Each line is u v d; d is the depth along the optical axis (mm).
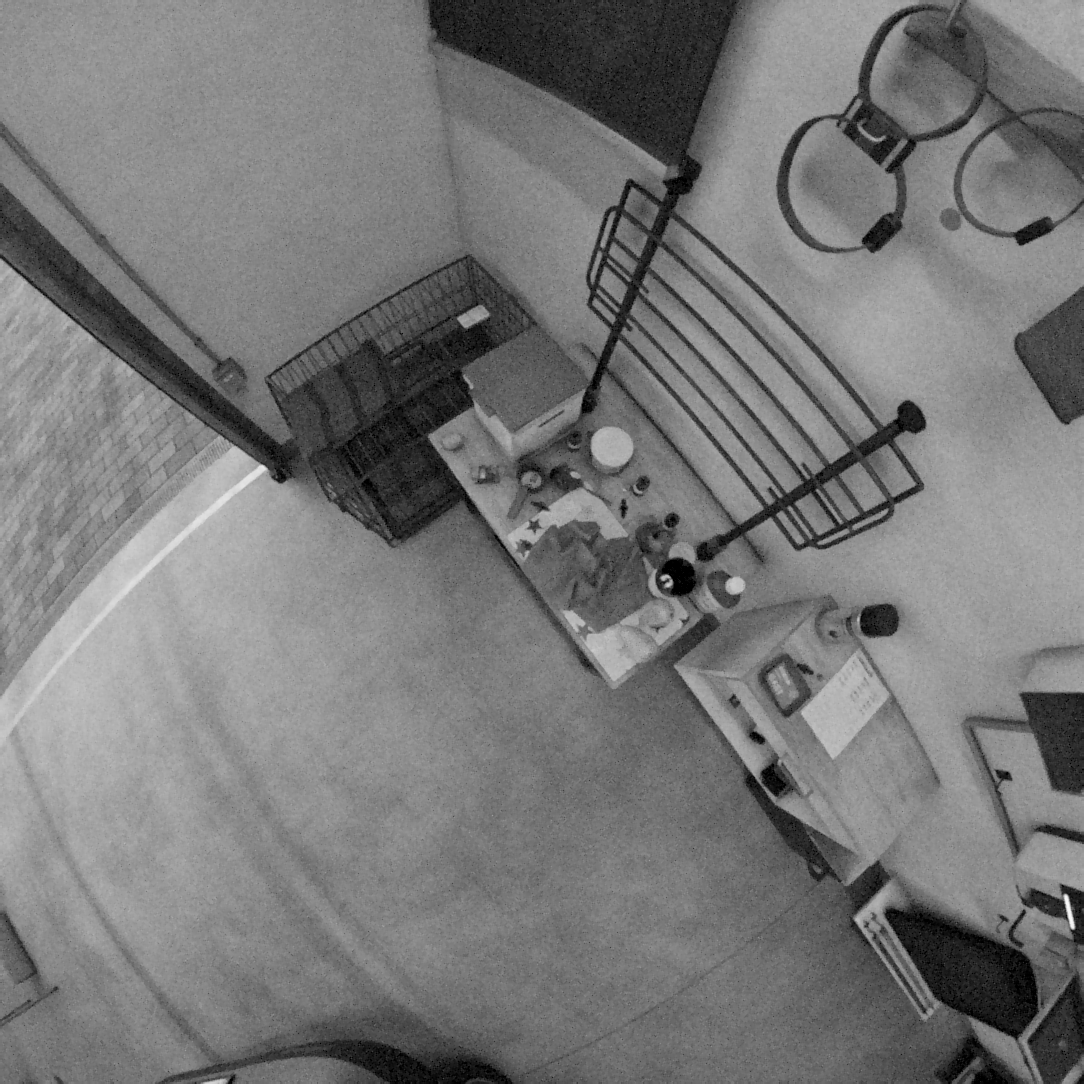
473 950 1387
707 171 499
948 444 457
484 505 1061
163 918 1276
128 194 524
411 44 627
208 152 585
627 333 967
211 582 1630
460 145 925
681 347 841
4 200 307
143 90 364
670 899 1463
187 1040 1088
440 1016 1300
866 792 804
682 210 591
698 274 620
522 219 976
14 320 1931
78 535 1628
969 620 559
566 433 1092
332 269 1129
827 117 281
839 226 405
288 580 1651
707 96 398
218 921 1315
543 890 1458
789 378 652
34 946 1047
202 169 610
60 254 492
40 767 1354
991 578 485
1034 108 129
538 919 1430
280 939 1330
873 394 527
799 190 412
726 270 611
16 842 1212
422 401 1791
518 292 1282
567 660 1642
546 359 920
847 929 1424
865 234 354
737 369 746
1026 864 460
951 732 709
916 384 454
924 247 331
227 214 755
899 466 555
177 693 1525
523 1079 1227
